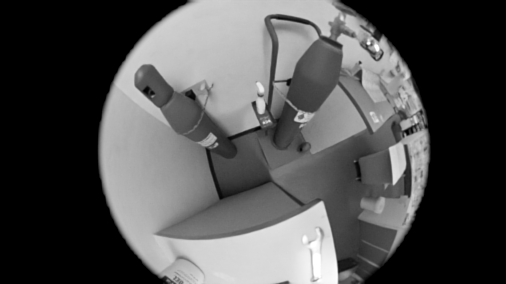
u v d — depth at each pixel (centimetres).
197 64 27.1
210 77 37.1
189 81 32.6
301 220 17.4
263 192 59.7
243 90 55.4
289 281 11.0
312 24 16.0
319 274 10.5
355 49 27.2
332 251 14.0
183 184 49.3
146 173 23.8
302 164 110.5
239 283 10.5
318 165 110.3
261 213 26.5
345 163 111.2
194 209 48.5
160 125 40.2
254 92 60.6
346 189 101.7
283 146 94.9
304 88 29.0
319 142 91.5
